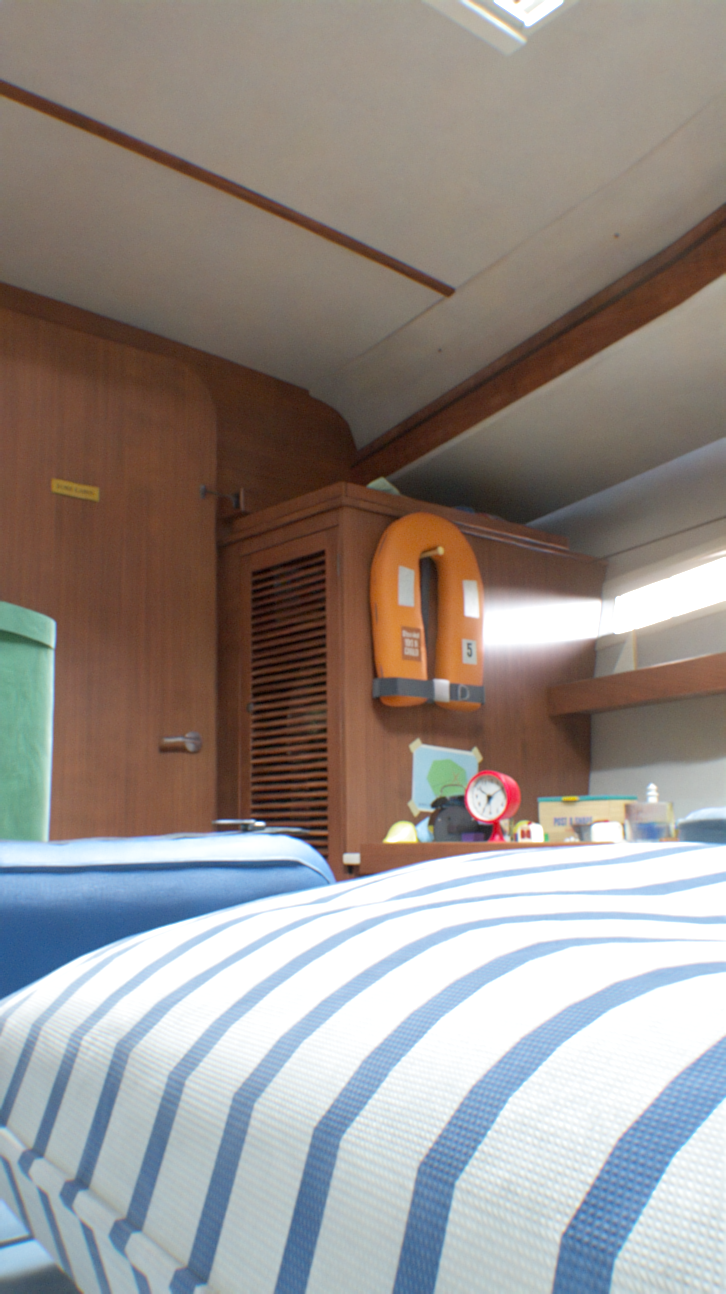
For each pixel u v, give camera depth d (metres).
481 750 2.705
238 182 2.138
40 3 1.661
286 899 0.309
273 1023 0.205
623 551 2.947
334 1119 0.167
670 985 0.161
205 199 2.201
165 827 2.581
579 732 2.961
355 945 0.225
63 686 2.459
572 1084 0.141
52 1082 0.259
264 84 1.845
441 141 1.989
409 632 2.476
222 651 2.816
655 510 3.018
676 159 1.992
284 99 1.883
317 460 3.133
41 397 2.512
